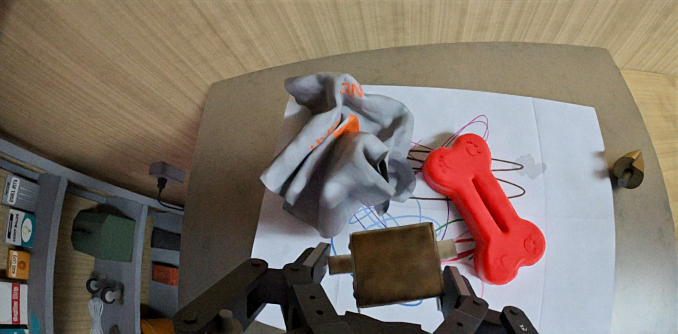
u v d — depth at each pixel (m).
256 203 0.285
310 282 0.105
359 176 0.192
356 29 0.299
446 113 0.271
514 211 0.199
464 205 0.215
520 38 0.283
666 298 0.124
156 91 0.388
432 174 0.229
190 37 0.287
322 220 0.222
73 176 0.590
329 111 0.229
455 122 0.266
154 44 0.285
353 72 0.319
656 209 0.164
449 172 0.224
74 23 0.204
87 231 0.713
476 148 0.226
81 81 0.316
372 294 0.126
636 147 0.196
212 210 0.295
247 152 0.312
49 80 0.285
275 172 0.223
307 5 0.262
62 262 0.708
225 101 0.354
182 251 0.285
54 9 0.169
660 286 0.133
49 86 0.299
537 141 0.236
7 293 0.351
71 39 0.226
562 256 0.191
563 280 0.182
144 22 0.245
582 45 0.264
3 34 0.149
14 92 0.272
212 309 0.074
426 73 0.295
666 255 0.142
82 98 0.362
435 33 0.299
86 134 0.507
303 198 0.272
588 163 0.211
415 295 0.123
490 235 0.197
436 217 0.237
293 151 0.224
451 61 0.294
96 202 0.964
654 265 0.146
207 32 0.284
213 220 0.290
